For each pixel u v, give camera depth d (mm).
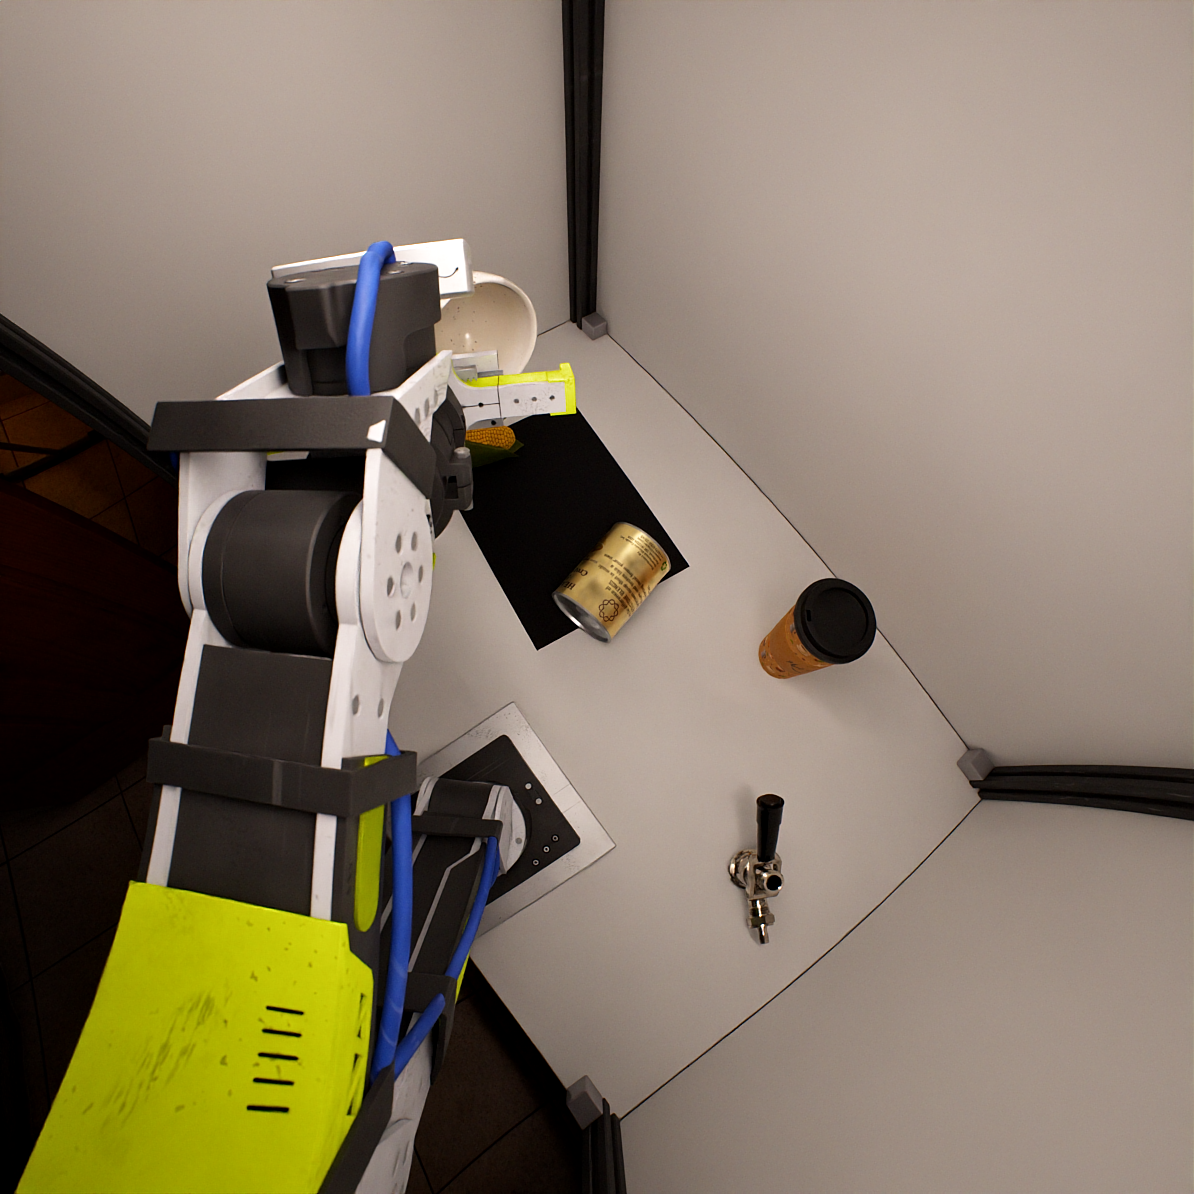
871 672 603
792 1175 309
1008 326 295
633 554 559
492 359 297
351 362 140
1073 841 395
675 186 458
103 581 754
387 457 142
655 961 503
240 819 132
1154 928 302
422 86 387
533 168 509
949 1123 280
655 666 605
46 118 300
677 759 573
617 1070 465
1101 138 225
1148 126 215
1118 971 293
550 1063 467
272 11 315
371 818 145
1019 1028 298
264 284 443
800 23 292
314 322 144
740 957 503
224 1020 116
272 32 321
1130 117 218
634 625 620
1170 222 223
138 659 951
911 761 569
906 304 346
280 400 136
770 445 605
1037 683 431
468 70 396
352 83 360
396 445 142
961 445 378
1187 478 263
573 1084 457
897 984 391
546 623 620
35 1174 109
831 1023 400
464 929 260
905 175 292
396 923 158
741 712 589
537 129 472
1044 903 362
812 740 579
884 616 596
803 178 349
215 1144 110
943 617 505
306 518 144
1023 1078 277
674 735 581
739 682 600
